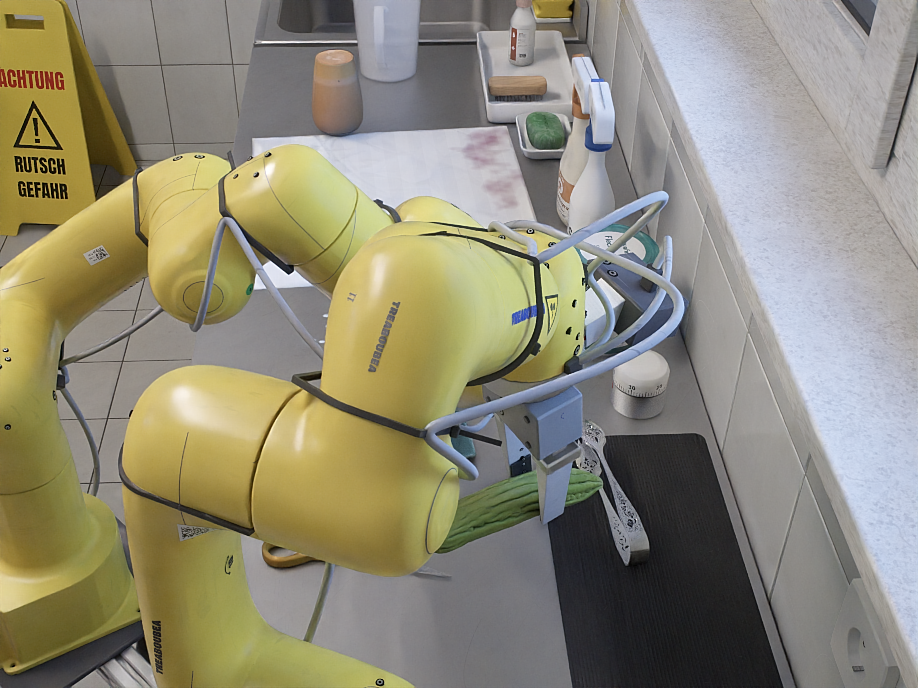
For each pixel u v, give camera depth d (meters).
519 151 1.802
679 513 1.213
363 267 0.543
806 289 1.056
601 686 1.048
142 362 2.798
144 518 0.591
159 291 0.853
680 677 1.057
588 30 2.107
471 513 0.889
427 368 0.529
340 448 0.536
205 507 0.568
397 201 1.684
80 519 1.005
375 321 0.531
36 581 0.995
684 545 1.179
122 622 1.049
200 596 0.643
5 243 3.183
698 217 1.369
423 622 1.105
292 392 0.574
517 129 1.817
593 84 1.443
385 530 0.535
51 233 0.972
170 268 0.842
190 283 0.844
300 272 0.875
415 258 0.537
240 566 0.682
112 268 0.978
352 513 0.537
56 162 3.112
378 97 1.936
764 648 1.083
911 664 0.749
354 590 1.133
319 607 0.713
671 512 1.214
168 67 3.353
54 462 0.946
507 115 1.859
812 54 1.292
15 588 0.989
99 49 3.308
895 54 1.078
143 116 3.445
